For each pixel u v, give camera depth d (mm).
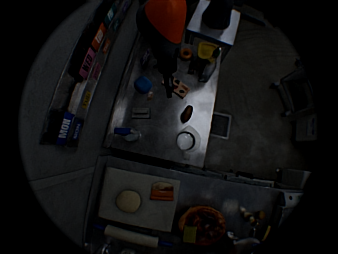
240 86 1806
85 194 606
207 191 757
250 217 685
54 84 325
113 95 706
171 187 735
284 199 700
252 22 2007
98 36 414
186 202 746
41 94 291
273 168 1645
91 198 644
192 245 706
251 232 720
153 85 826
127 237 643
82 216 598
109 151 814
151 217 714
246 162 1651
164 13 325
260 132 1714
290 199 692
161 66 474
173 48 414
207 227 621
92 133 582
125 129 542
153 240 651
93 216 694
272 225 692
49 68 294
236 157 1659
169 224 710
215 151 1665
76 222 543
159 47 409
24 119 252
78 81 414
